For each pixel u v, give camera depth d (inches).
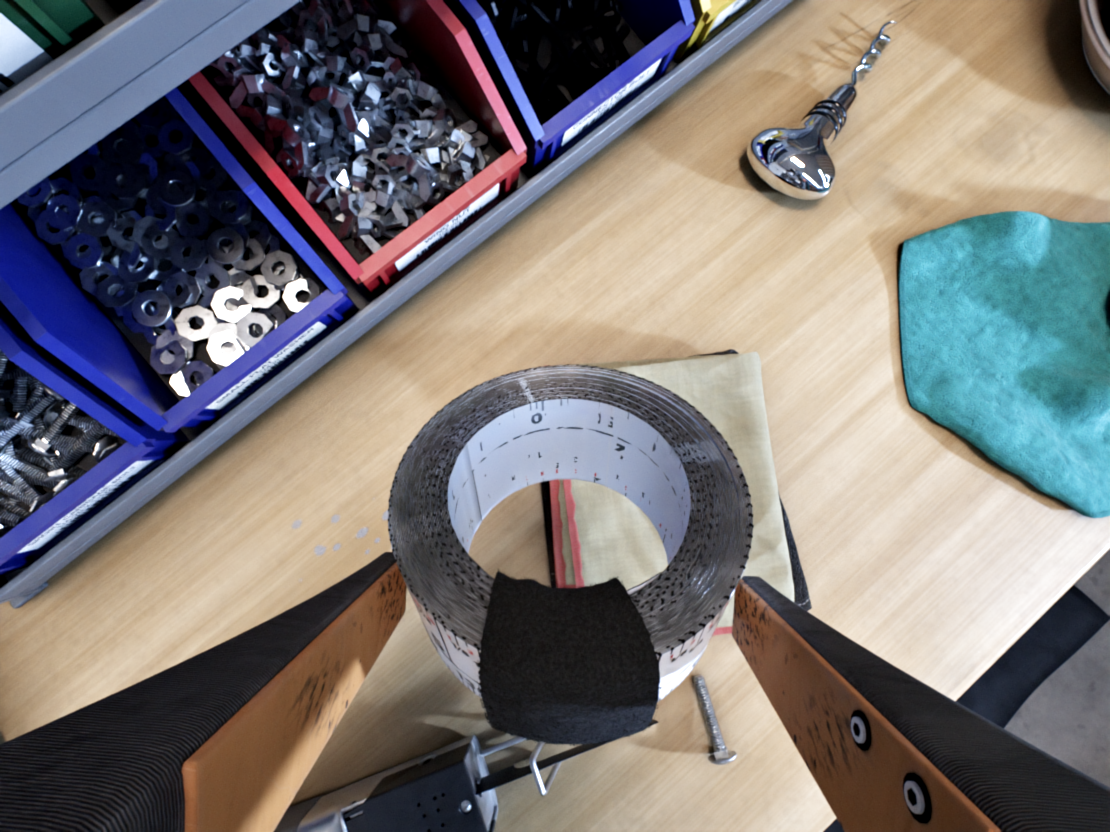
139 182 11.26
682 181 13.82
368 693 11.85
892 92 14.12
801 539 12.21
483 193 11.30
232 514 12.60
